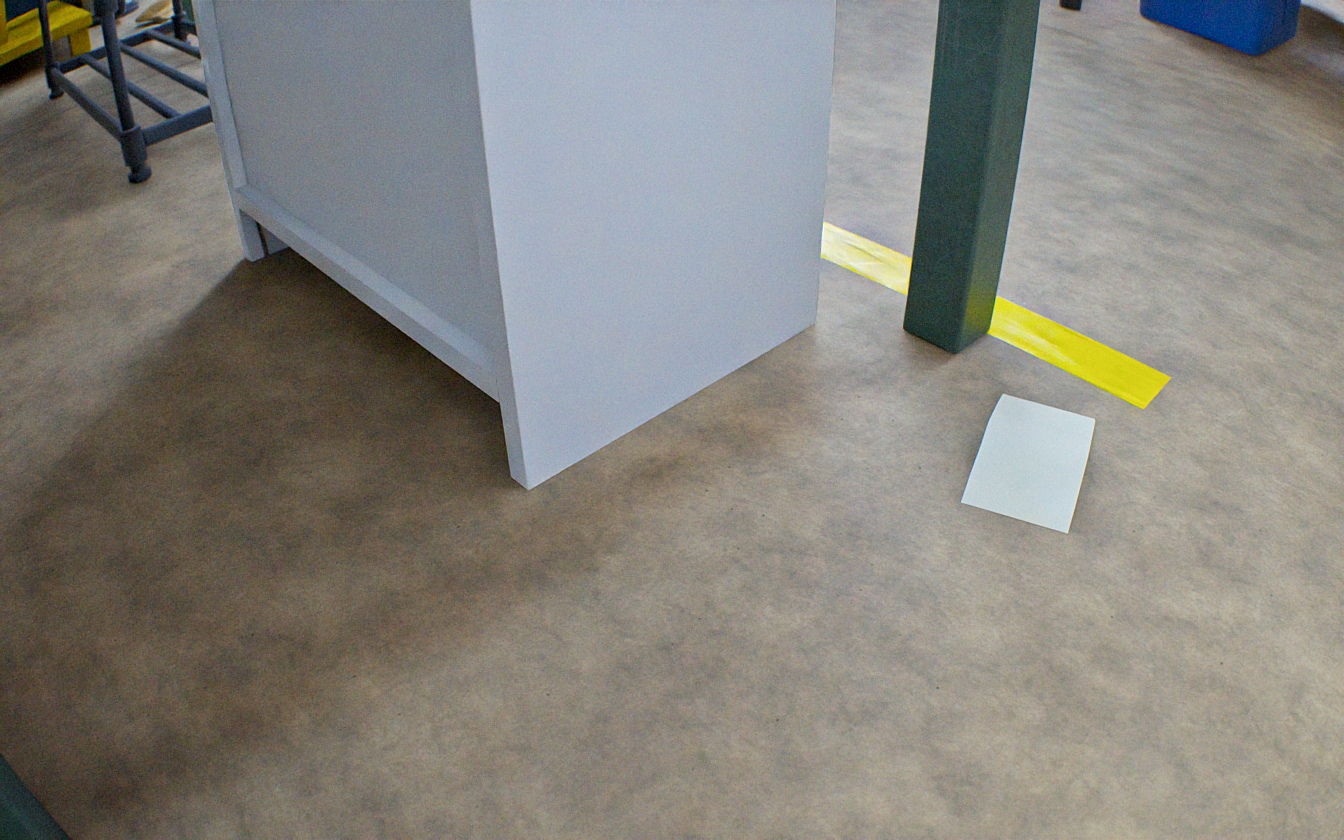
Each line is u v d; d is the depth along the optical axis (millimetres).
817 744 391
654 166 480
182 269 744
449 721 403
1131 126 983
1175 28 1411
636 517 504
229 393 600
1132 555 470
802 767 382
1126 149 924
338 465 541
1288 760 357
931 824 357
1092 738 383
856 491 516
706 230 530
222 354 638
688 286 541
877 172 856
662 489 521
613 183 466
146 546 487
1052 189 833
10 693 398
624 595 461
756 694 413
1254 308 669
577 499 516
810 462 536
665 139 477
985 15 490
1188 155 923
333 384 605
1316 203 846
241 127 676
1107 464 528
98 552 482
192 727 394
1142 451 536
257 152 669
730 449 547
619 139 456
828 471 530
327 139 560
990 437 528
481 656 432
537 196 437
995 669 418
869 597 456
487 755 389
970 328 614
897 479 523
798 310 629
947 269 591
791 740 393
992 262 596
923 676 417
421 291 547
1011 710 399
